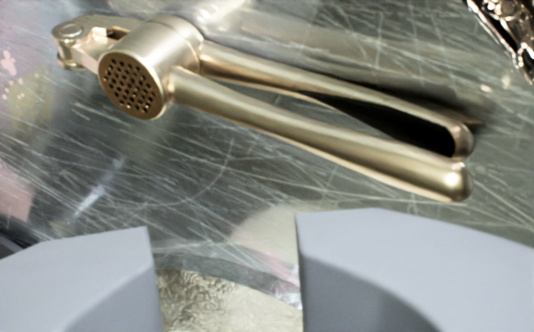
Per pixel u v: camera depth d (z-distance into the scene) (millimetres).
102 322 70
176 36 314
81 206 447
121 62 308
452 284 65
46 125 417
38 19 371
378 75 298
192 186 390
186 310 435
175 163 385
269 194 366
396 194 329
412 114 284
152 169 397
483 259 72
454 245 78
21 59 394
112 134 395
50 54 381
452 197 265
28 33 380
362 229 90
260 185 366
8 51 395
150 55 303
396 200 331
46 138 424
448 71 283
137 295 78
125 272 78
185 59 314
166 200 406
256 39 316
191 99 304
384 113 289
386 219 95
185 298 428
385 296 66
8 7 376
